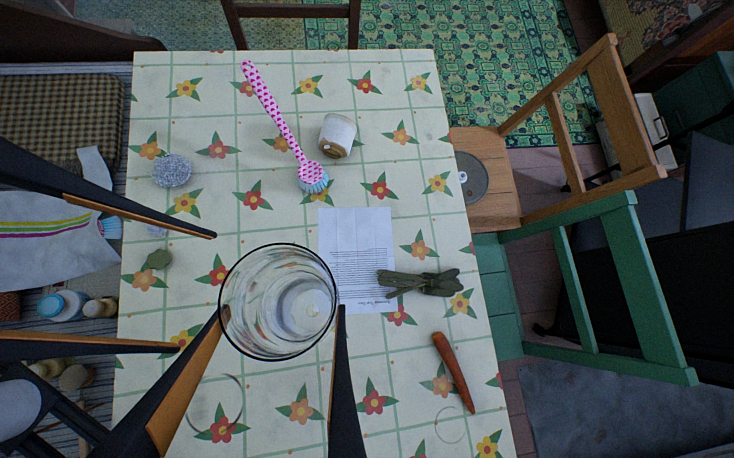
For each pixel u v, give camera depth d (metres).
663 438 1.369
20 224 0.814
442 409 0.593
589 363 0.736
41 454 0.487
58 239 0.830
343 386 0.120
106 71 0.997
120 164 0.930
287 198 0.657
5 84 0.916
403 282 0.644
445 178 0.715
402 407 0.585
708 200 0.946
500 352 0.931
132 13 1.562
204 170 0.650
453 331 0.632
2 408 0.443
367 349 0.603
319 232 0.648
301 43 1.635
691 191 0.946
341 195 0.674
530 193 1.594
